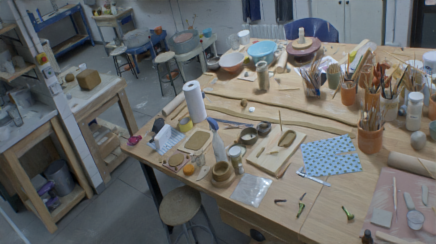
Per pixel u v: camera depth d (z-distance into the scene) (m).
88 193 3.300
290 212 1.519
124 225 2.915
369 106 1.914
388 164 1.561
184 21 5.327
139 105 4.669
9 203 3.386
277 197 1.608
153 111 4.423
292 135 1.905
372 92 1.947
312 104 2.137
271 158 1.808
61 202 3.195
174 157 2.040
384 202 1.407
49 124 2.914
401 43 3.339
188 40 4.625
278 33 4.205
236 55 2.816
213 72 2.895
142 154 2.193
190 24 5.267
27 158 3.485
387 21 3.329
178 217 2.033
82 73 3.400
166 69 5.102
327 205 1.496
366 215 1.380
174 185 3.157
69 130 2.992
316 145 1.820
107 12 6.234
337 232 1.378
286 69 2.594
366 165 1.620
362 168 1.612
